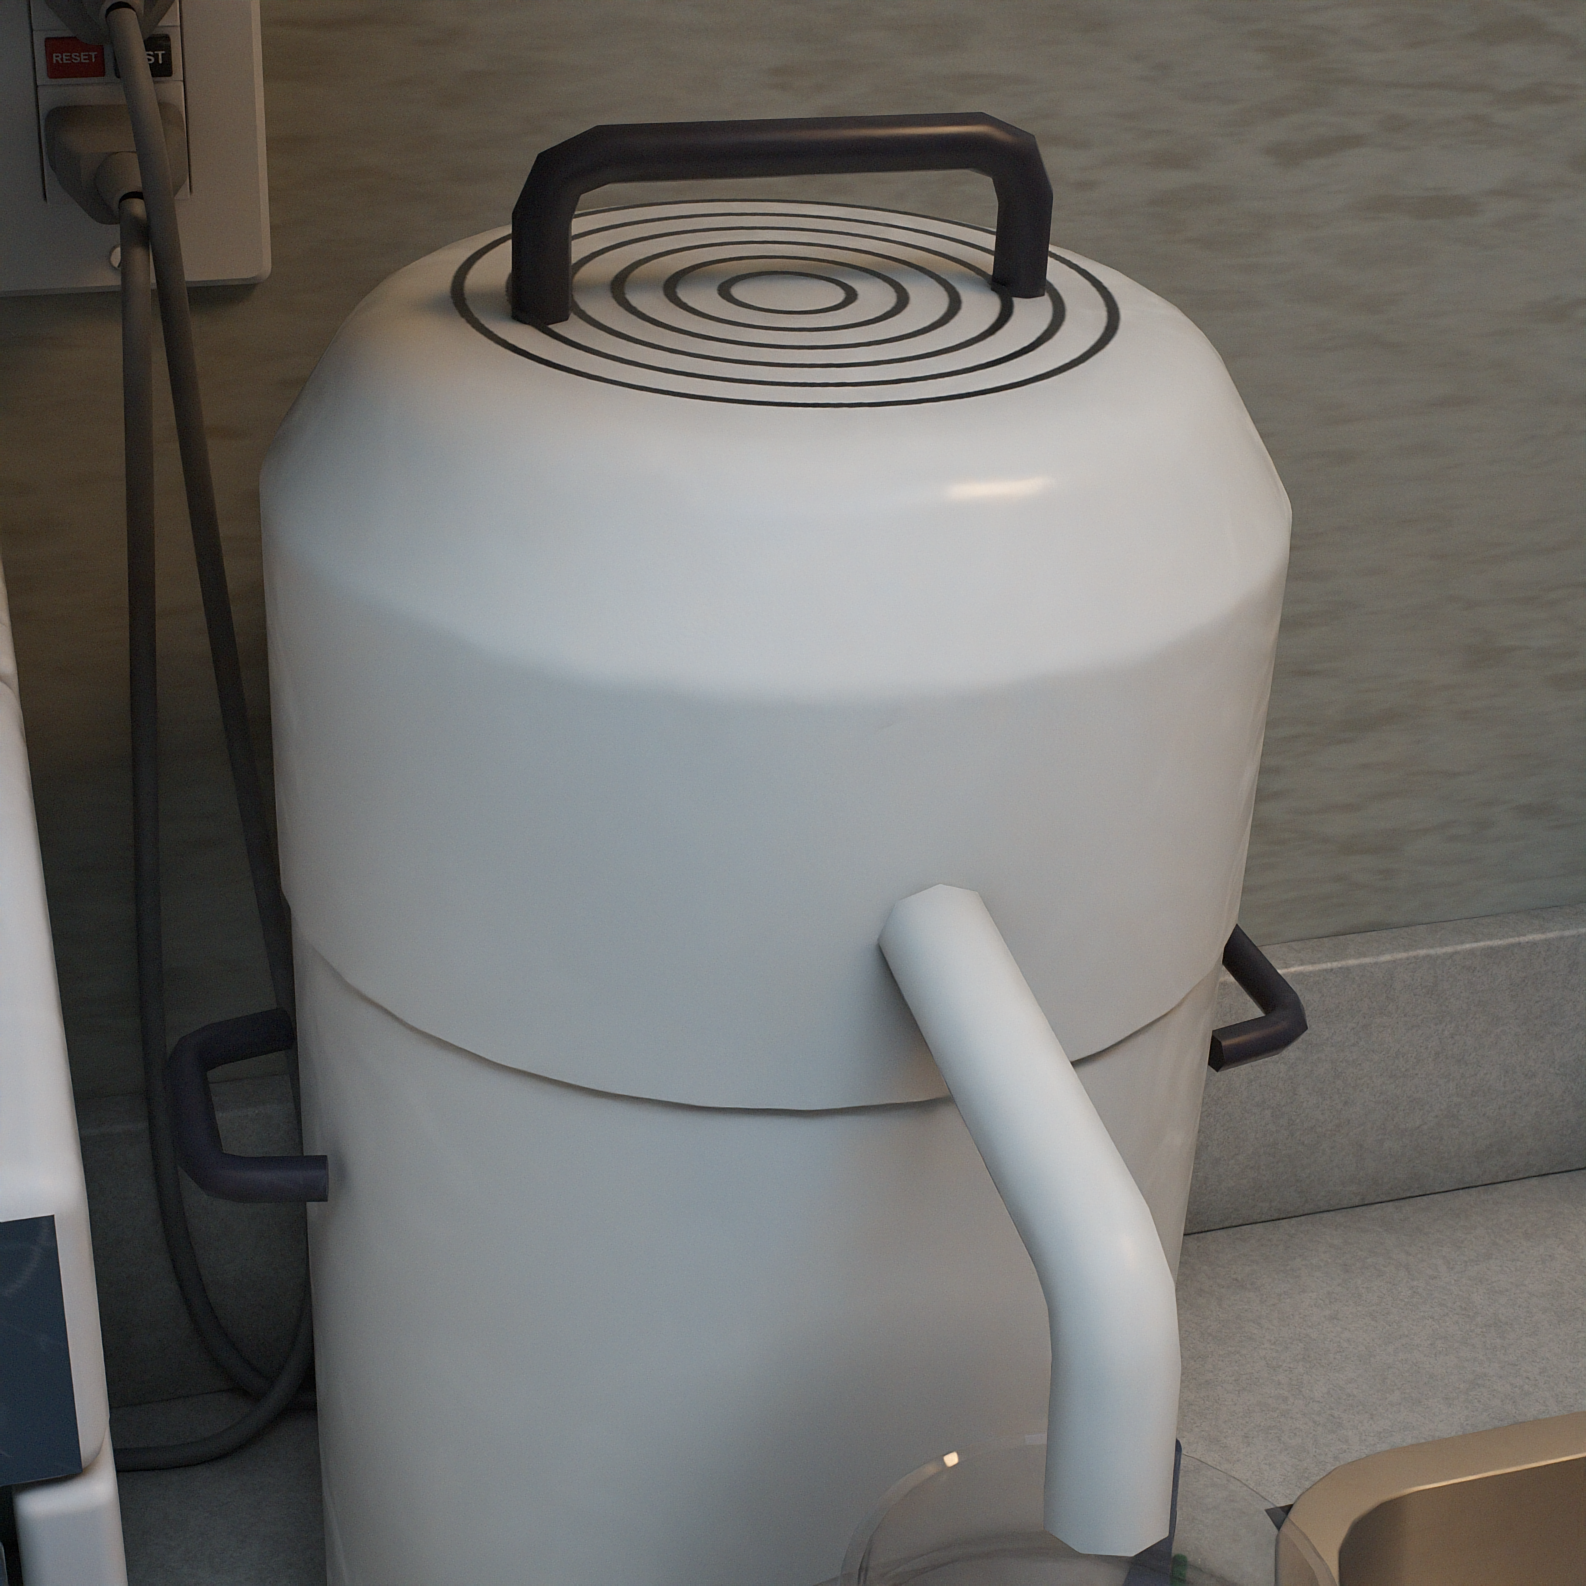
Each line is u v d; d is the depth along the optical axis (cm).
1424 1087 88.0
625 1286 53.7
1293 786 82.8
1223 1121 86.0
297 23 63.2
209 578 64.2
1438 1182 90.2
